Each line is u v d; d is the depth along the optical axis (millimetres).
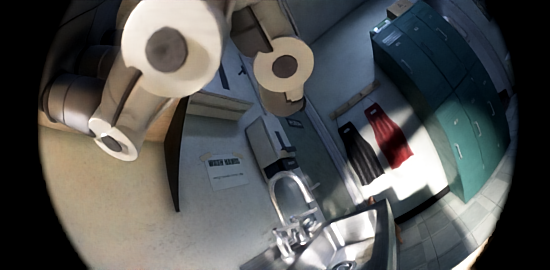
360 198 1260
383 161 1268
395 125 1197
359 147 1405
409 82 895
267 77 59
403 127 1174
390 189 1164
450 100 597
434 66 686
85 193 83
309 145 1286
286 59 54
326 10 1478
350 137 1482
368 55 1449
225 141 535
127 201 177
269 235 405
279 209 437
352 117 1536
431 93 718
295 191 650
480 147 332
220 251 268
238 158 531
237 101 543
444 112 637
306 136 1355
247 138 637
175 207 262
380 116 1300
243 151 574
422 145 1015
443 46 594
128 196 186
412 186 1012
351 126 1488
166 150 311
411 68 830
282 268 266
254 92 936
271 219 458
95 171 135
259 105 885
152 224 195
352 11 1564
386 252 148
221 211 356
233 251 291
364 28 1471
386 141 1211
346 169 1407
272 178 460
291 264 277
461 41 425
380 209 345
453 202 509
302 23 1570
